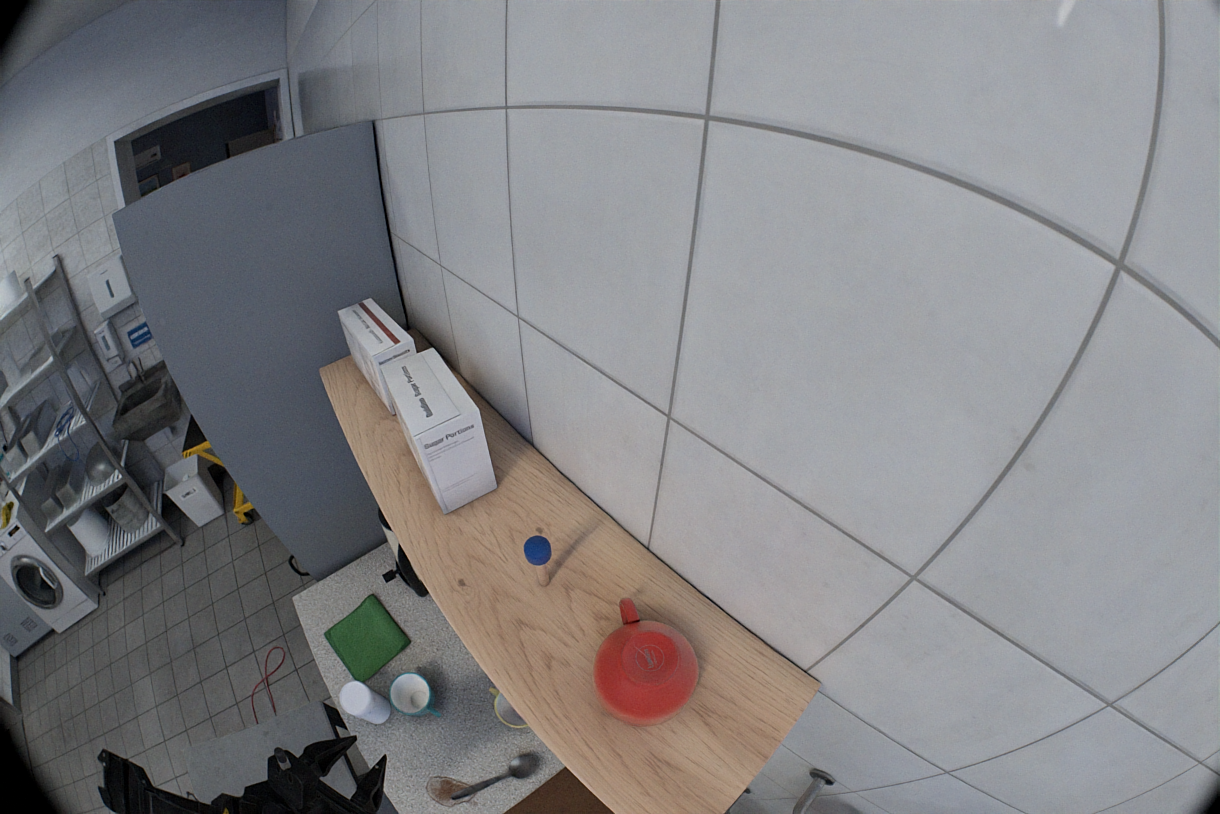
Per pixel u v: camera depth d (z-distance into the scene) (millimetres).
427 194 474
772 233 195
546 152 286
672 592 378
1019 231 112
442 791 501
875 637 241
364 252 632
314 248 560
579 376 378
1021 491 142
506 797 515
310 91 937
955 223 131
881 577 222
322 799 221
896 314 166
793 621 300
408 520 416
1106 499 107
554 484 476
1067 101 74
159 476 1572
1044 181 96
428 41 338
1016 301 123
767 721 277
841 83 137
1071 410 115
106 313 1017
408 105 426
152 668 880
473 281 465
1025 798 147
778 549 281
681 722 279
